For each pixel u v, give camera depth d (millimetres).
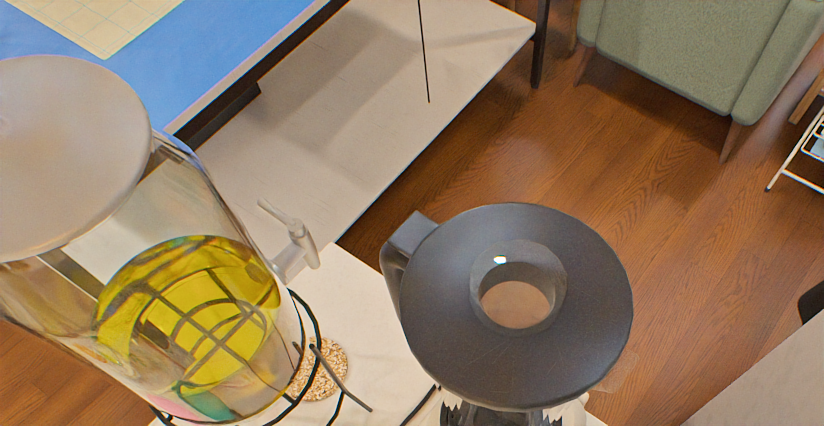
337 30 1896
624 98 2112
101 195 261
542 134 2041
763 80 1665
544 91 2120
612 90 2126
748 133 2056
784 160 2011
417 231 317
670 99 2113
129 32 989
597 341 290
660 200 1938
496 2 2298
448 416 508
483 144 2020
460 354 286
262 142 1712
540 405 279
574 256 309
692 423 1474
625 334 292
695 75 1777
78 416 1624
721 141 2040
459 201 1924
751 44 1607
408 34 1893
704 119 2078
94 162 265
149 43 981
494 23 1919
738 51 1643
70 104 276
